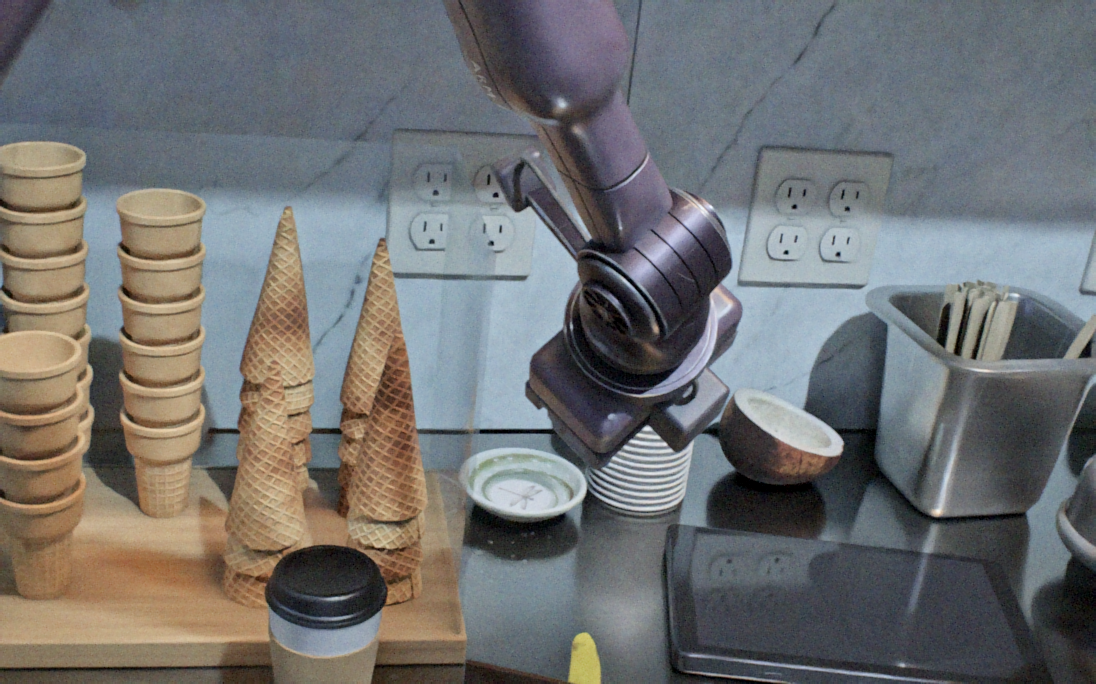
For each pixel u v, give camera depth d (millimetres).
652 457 1032
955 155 1121
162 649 817
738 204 1101
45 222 821
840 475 1135
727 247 546
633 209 519
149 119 983
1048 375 1001
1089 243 1182
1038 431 1054
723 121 1069
